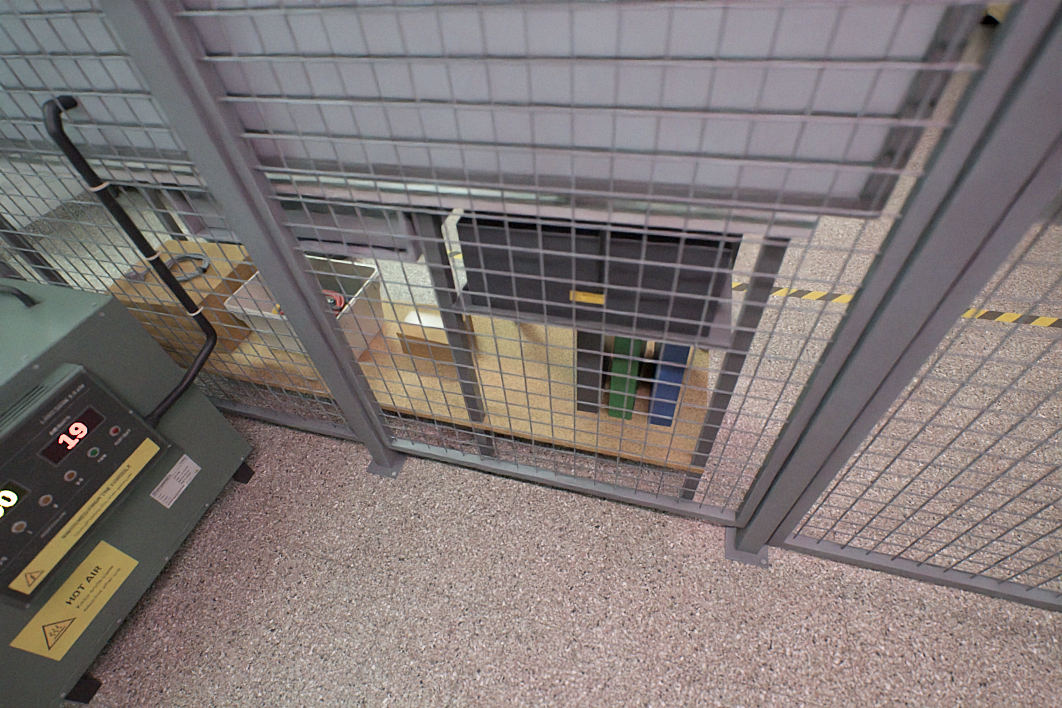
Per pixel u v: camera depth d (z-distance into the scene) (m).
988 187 0.479
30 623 0.913
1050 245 1.867
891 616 1.063
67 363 0.893
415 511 1.312
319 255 1.987
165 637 1.142
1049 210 0.514
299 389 1.397
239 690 1.058
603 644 1.067
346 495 1.360
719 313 0.892
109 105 0.796
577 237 0.773
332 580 1.203
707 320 0.821
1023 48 0.410
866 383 0.698
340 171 0.748
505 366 1.392
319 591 1.188
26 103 0.844
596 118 0.597
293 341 1.411
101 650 1.133
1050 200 0.481
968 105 0.448
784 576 1.134
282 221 0.827
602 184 0.645
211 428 1.237
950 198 0.501
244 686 1.062
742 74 0.522
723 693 0.992
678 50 0.523
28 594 0.855
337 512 1.327
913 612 1.065
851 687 0.983
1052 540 1.145
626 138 0.605
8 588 0.826
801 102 0.526
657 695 0.998
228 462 1.306
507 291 0.901
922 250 0.542
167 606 1.190
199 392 1.188
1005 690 0.962
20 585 0.842
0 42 0.765
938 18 0.448
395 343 1.489
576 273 0.826
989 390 1.441
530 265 0.841
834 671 1.003
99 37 0.709
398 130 0.684
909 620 1.055
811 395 0.761
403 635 1.108
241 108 0.730
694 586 1.134
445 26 0.569
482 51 0.578
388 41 0.600
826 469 0.878
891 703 0.961
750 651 1.038
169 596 1.206
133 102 0.778
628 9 0.509
